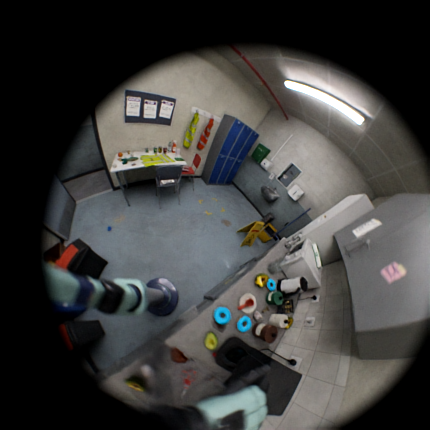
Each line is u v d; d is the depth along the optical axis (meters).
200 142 1.315
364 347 0.103
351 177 1.050
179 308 0.939
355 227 0.534
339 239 0.629
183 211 1.583
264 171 2.204
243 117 1.195
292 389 0.127
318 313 0.533
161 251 1.112
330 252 0.886
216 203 2.146
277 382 0.137
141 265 0.876
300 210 2.115
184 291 1.075
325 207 1.691
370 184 0.828
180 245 1.314
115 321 0.399
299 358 0.317
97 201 0.566
